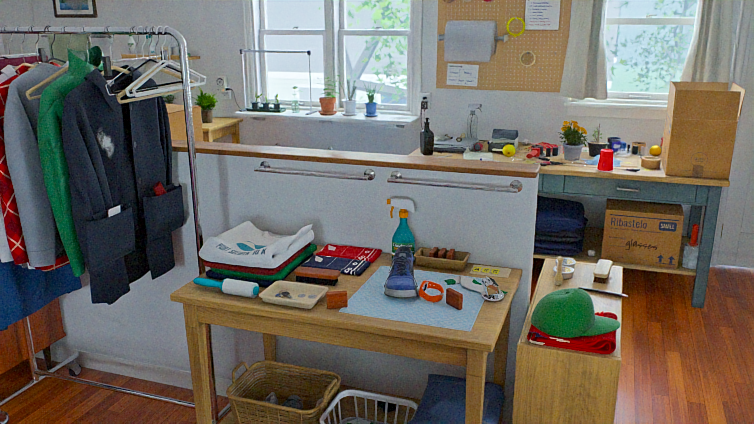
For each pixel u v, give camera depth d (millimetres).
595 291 2428
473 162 2354
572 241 3950
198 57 5194
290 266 2255
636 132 4309
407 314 1978
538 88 4407
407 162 2361
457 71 4552
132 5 5290
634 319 3651
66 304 3133
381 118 4669
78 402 2918
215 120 5132
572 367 2012
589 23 4080
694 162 3581
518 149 4327
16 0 5469
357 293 2126
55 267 2560
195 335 2181
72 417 2811
